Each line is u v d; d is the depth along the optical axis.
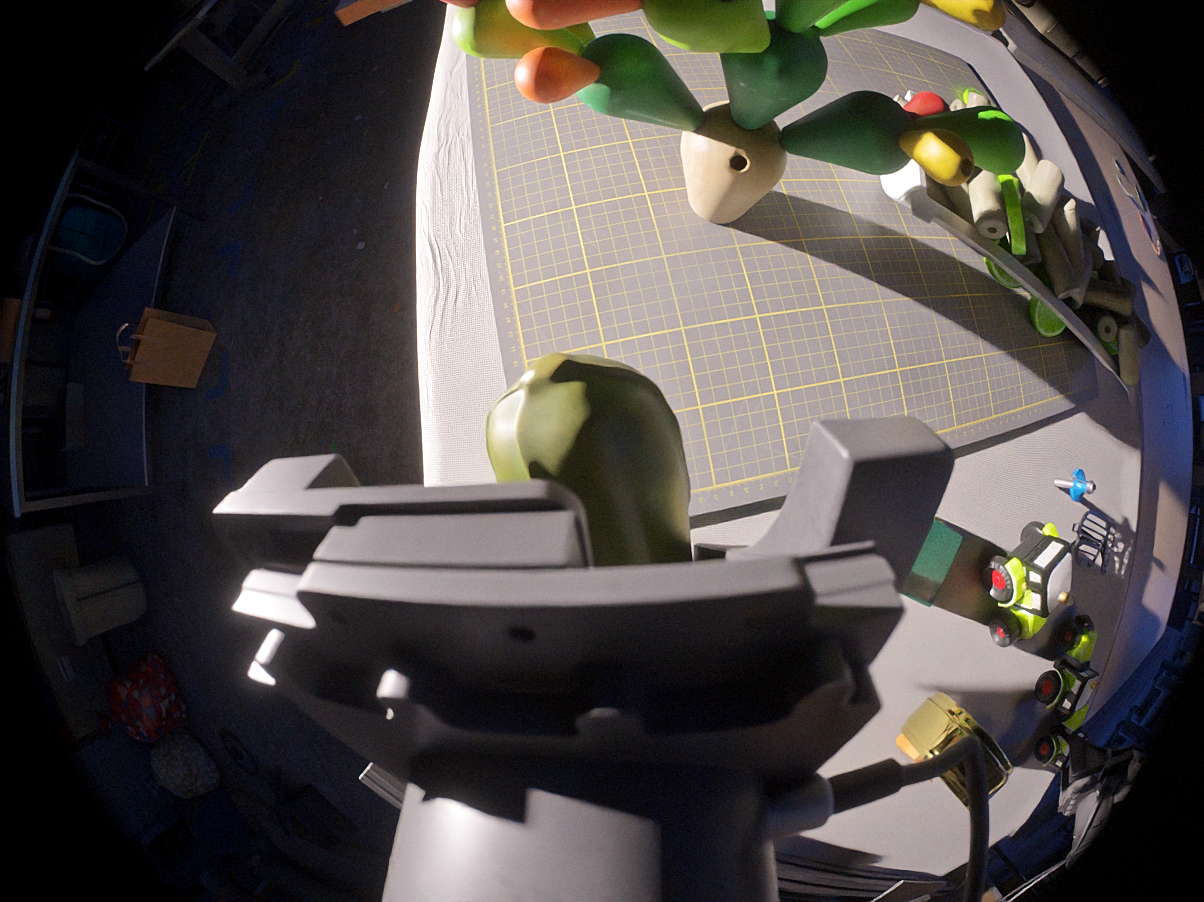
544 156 0.250
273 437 1.108
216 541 1.152
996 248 0.171
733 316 0.247
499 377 0.261
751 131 0.155
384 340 1.067
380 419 1.077
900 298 0.238
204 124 1.111
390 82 1.034
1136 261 0.209
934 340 0.237
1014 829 0.235
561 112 0.247
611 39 0.117
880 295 0.239
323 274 1.074
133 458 0.933
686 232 0.247
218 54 0.652
